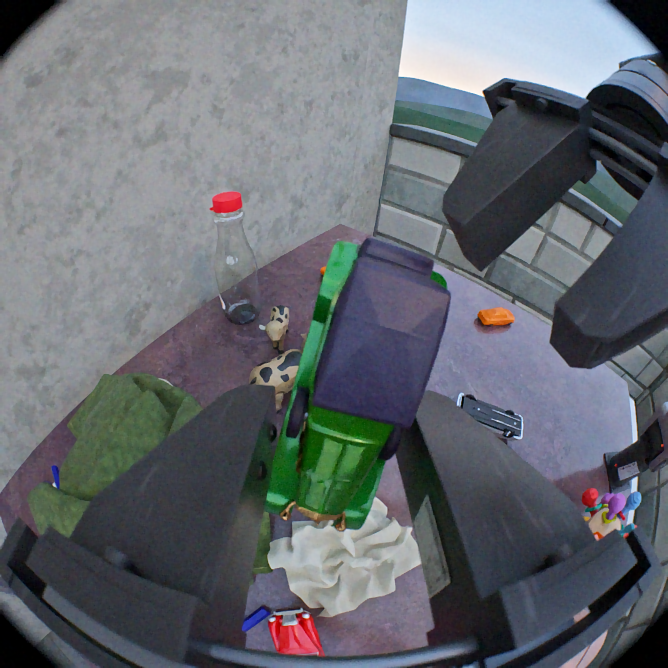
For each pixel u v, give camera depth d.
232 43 0.303
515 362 0.466
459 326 0.519
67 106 0.158
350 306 0.063
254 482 0.062
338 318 0.064
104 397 0.301
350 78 0.614
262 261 0.780
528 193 0.067
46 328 0.309
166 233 0.473
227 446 0.063
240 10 0.244
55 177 0.217
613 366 0.887
